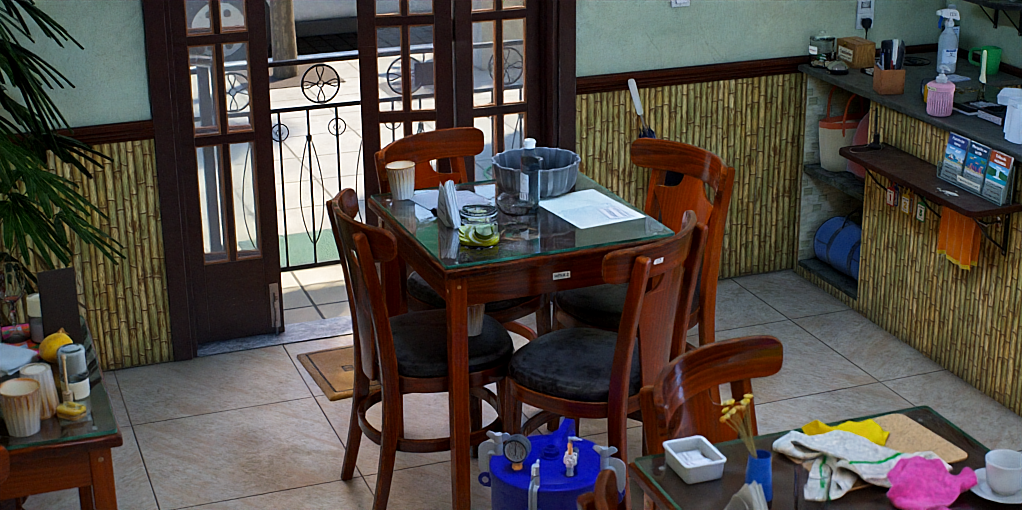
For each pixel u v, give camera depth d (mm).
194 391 5177
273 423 4947
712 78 5832
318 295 6004
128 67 5043
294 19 10183
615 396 3991
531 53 5648
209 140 5316
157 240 5256
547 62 5637
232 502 4459
